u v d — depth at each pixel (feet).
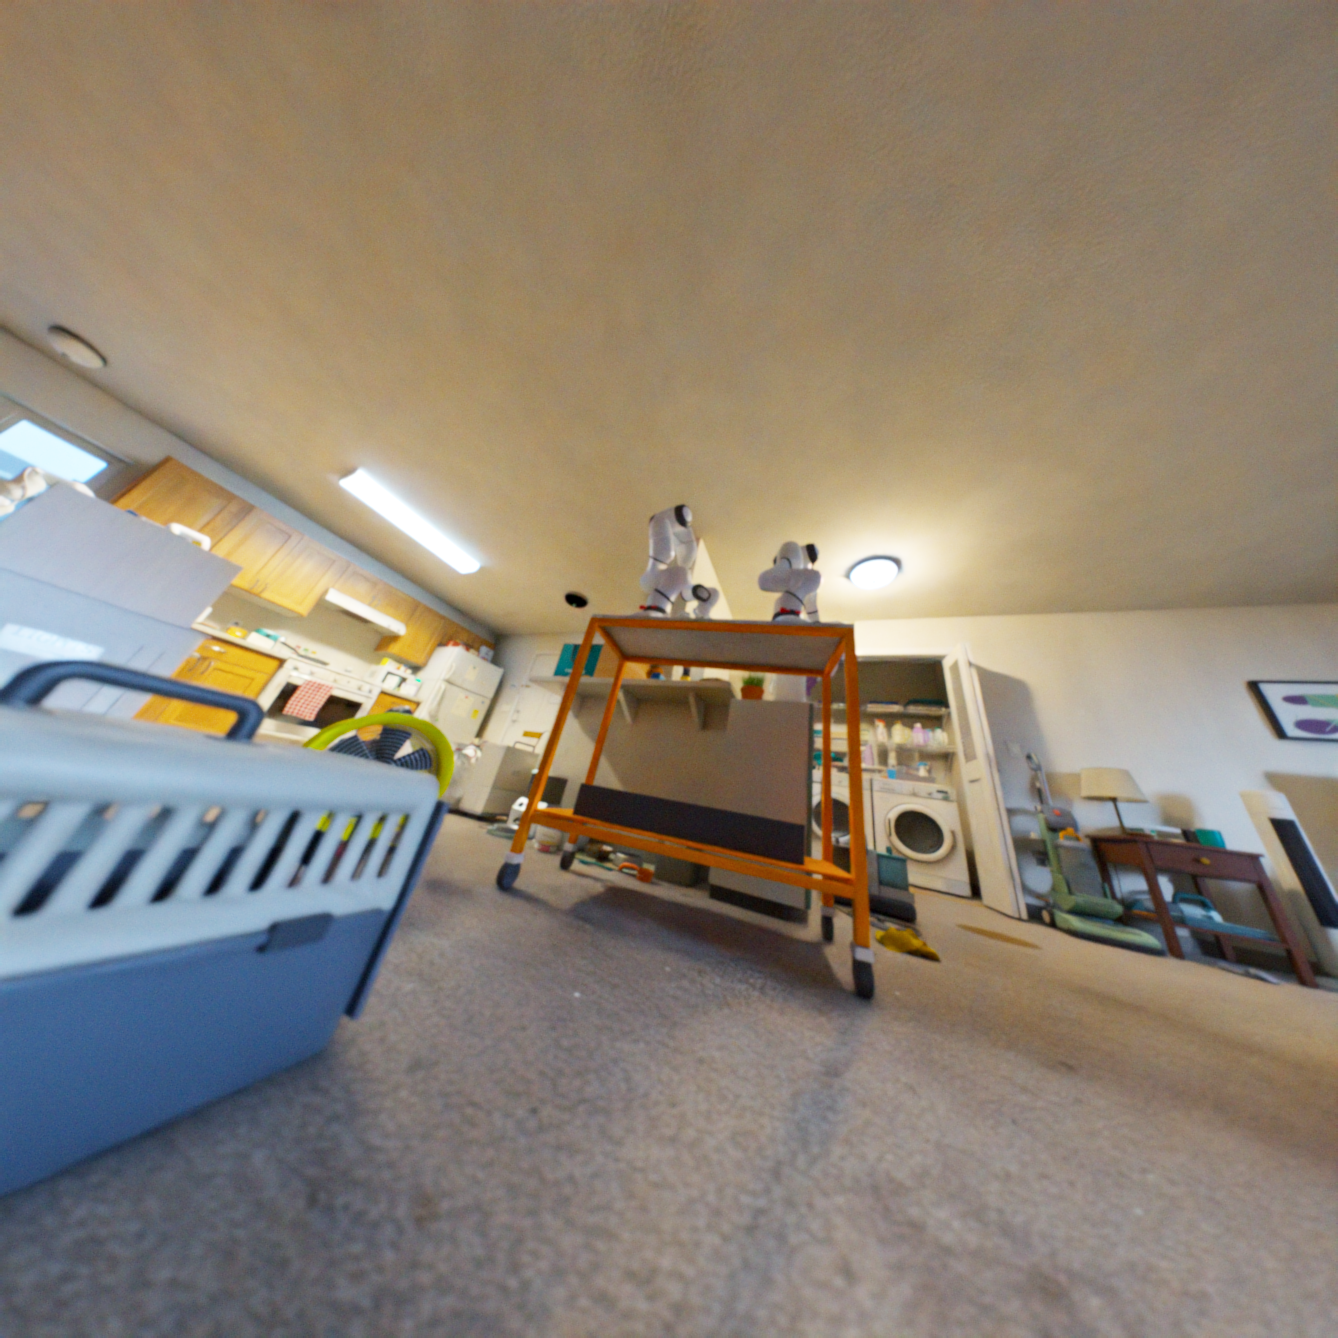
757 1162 1.003
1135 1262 0.889
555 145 3.718
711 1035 1.548
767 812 4.118
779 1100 1.250
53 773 0.657
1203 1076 1.904
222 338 6.257
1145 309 4.055
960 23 2.786
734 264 4.339
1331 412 4.560
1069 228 3.633
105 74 3.683
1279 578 7.022
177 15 3.291
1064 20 2.698
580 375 5.856
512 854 3.034
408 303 5.301
